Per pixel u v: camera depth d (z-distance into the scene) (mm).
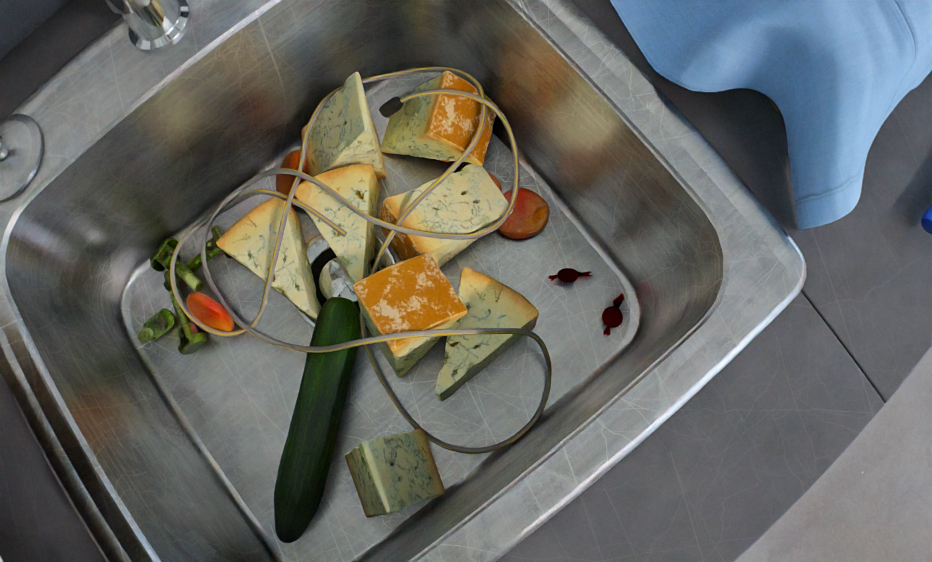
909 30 357
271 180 624
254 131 577
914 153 444
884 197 436
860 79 355
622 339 586
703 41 419
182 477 500
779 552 1214
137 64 463
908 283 421
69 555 384
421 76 646
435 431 570
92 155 460
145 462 461
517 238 602
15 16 451
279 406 576
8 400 408
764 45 397
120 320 589
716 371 408
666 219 483
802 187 407
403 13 574
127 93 458
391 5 561
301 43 530
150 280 603
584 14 465
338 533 551
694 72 423
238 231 557
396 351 498
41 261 478
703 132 447
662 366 409
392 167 625
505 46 519
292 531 527
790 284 418
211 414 574
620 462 398
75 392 433
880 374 407
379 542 548
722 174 436
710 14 457
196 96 494
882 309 417
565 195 604
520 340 587
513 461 476
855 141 370
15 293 434
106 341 538
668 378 407
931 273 422
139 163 504
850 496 1235
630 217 528
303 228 612
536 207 600
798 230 430
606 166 509
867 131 374
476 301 542
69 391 425
